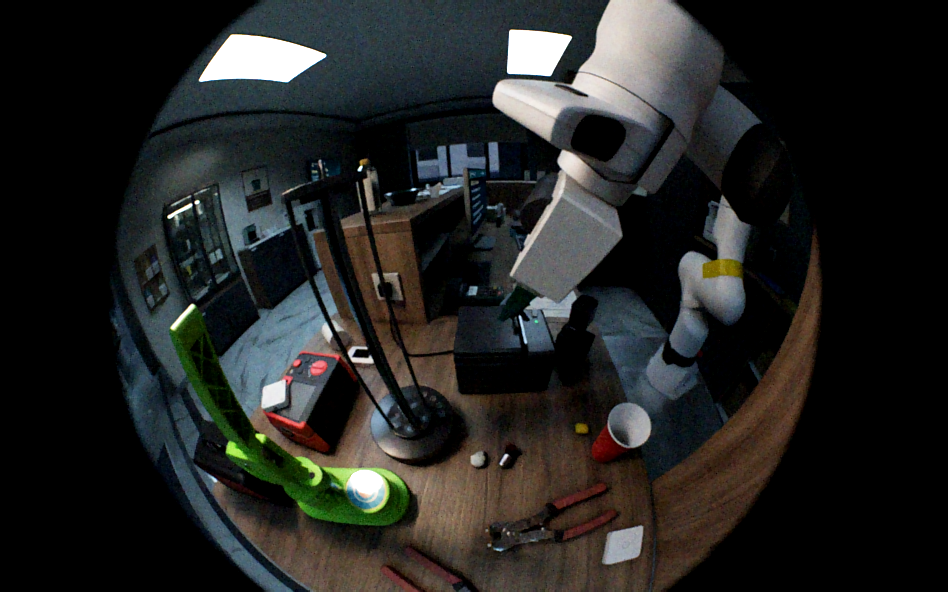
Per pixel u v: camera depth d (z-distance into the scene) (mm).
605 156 80
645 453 314
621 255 1994
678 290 1267
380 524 195
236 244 1810
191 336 58
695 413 333
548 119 67
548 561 133
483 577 124
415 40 1164
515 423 371
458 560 154
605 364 461
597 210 107
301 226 2646
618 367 563
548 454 306
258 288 2078
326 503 181
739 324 575
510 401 416
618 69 53
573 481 251
